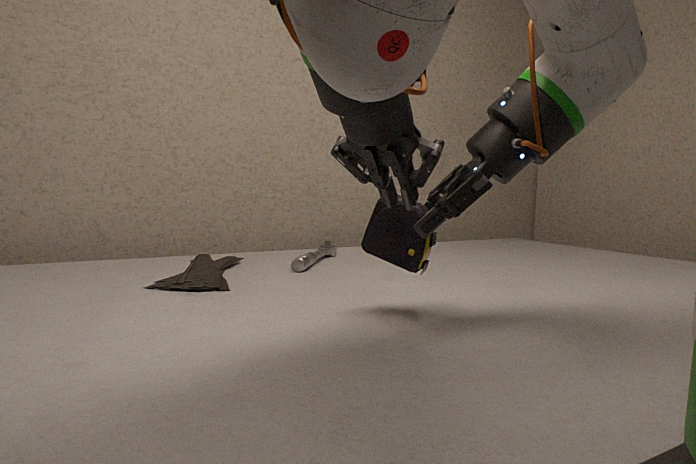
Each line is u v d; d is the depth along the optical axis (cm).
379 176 66.7
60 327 66.0
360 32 34.9
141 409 44.3
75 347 58.9
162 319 70.8
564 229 193.0
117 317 71.1
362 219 161.3
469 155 182.4
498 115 71.9
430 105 171.0
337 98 54.3
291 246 149.2
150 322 69.3
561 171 193.2
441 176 176.5
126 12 120.8
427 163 62.3
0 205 111.6
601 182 181.5
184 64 128.8
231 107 136.1
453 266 120.1
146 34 123.5
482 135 72.1
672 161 163.6
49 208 116.5
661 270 123.7
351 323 71.8
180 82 128.7
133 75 122.9
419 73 38.6
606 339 68.2
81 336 62.7
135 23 122.0
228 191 137.9
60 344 59.7
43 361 54.4
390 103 54.6
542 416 45.4
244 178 139.8
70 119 117.0
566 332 70.8
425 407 46.4
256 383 50.5
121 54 121.1
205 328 67.4
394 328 70.1
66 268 103.6
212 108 133.5
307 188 150.1
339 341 63.9
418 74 38.6
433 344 63.9
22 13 110.3
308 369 54.5
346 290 92.0
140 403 45.5
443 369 55.7
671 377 55.5
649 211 169.5
